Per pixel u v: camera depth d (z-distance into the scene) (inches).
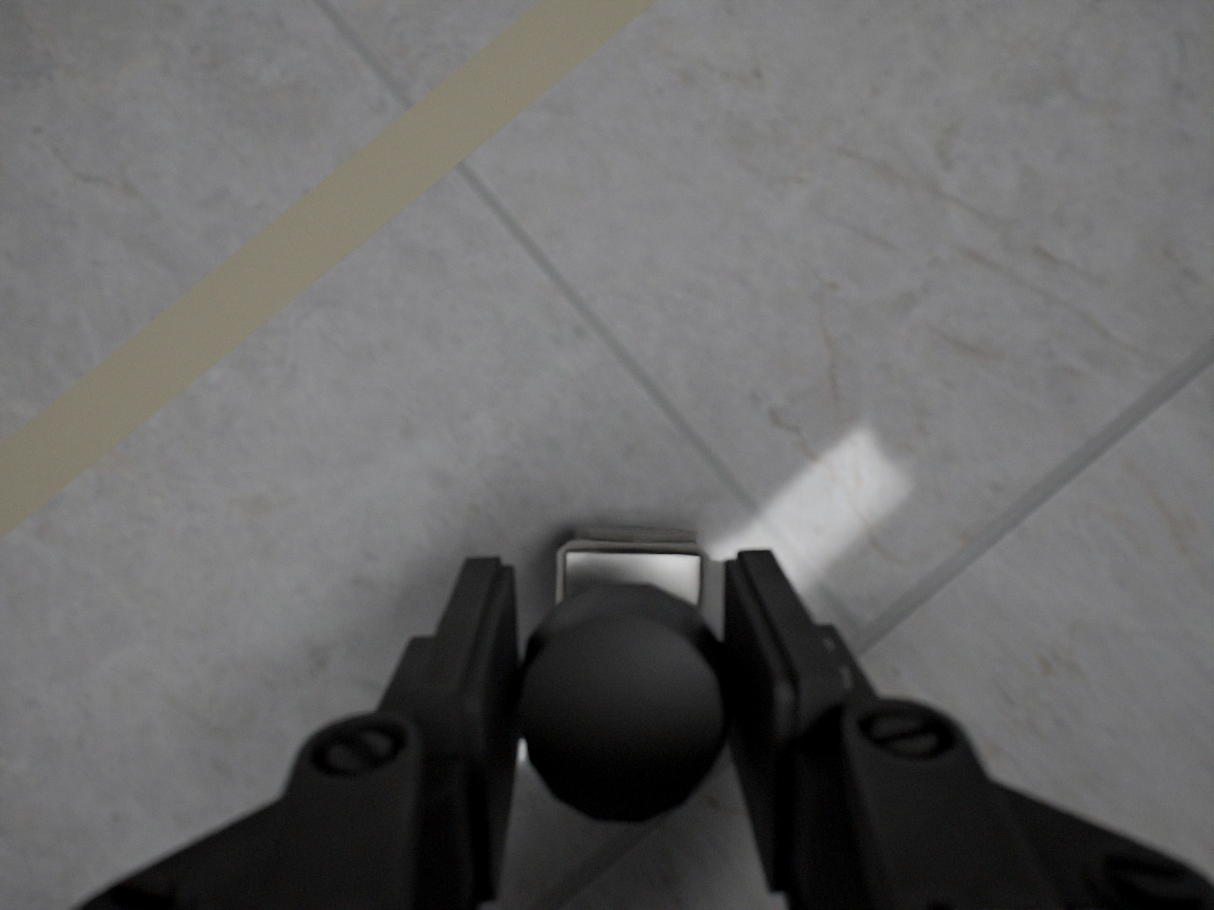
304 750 3.08
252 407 8.01
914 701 3.28
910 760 2.91
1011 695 7.30
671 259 7.85
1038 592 7.35
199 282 8.15
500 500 7.76
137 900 2.61
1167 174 7.59
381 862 2.50
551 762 3.88
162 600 7.91
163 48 8.40
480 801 3.50
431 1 8.24
